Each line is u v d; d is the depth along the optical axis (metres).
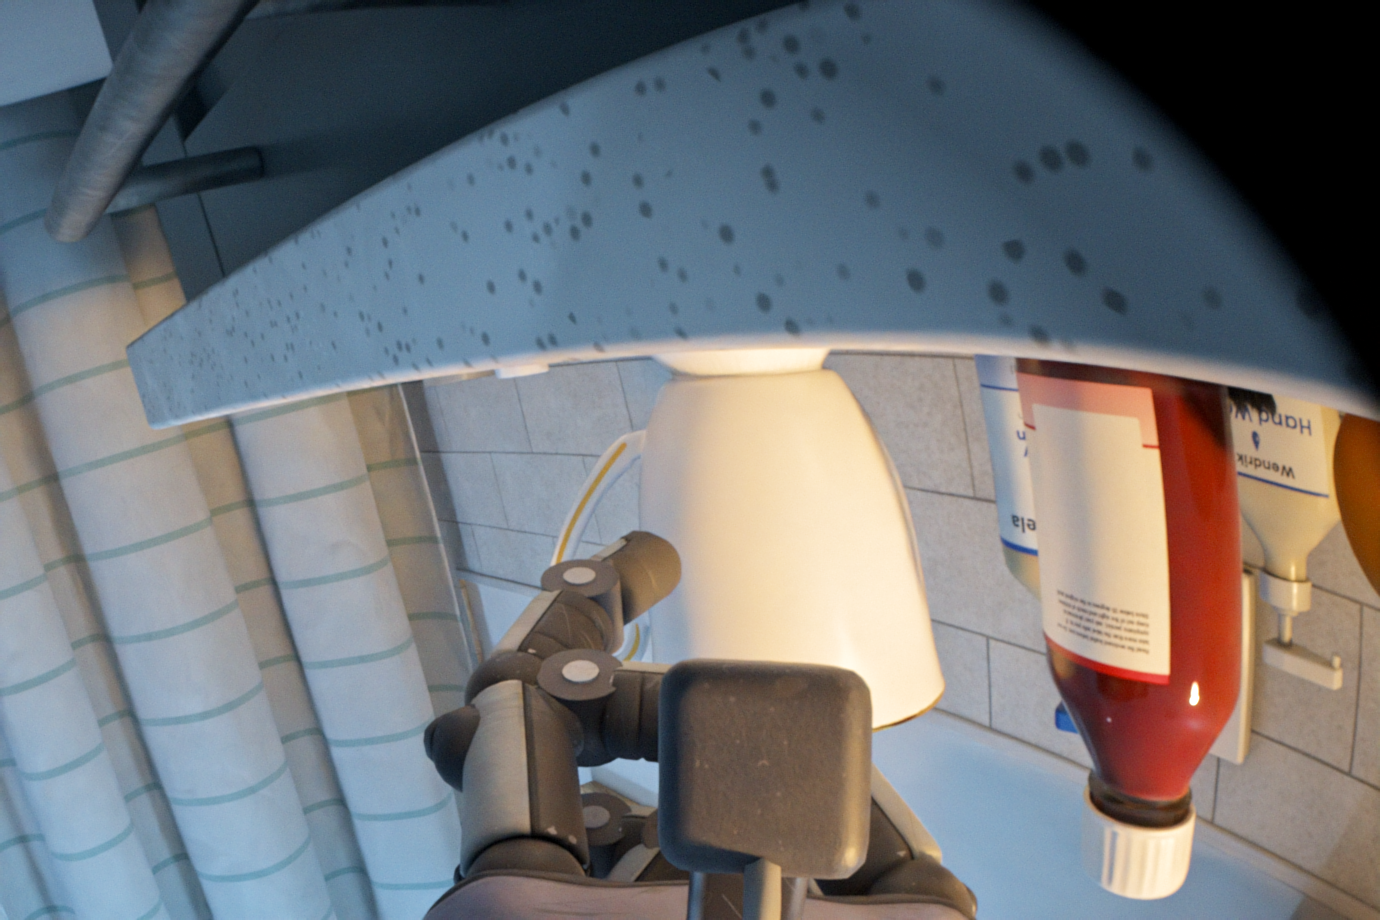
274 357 0.172
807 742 0.079
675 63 0.058
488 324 0.106
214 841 1.349
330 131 0.150
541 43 0.092
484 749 0.178
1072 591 0.178
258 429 1.163
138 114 0.114
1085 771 0.572
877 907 0.133
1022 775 0.644
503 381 1.061
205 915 1.524
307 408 1.138
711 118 0.059
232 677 1.262
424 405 1.261
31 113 0.898
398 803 1.398
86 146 0.134
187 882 1.498
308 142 0.159
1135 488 0.151
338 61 0.133
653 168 0.069
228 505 1.300
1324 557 0.324
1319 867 0.399
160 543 1.162
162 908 1.372
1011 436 0.345
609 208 0.077
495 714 0.182
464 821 0.173
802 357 0.208
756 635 0.233
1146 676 0.170
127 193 0.176
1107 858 0.208
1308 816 0.398
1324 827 0.388
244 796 1.314
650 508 0.244
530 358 0.103
